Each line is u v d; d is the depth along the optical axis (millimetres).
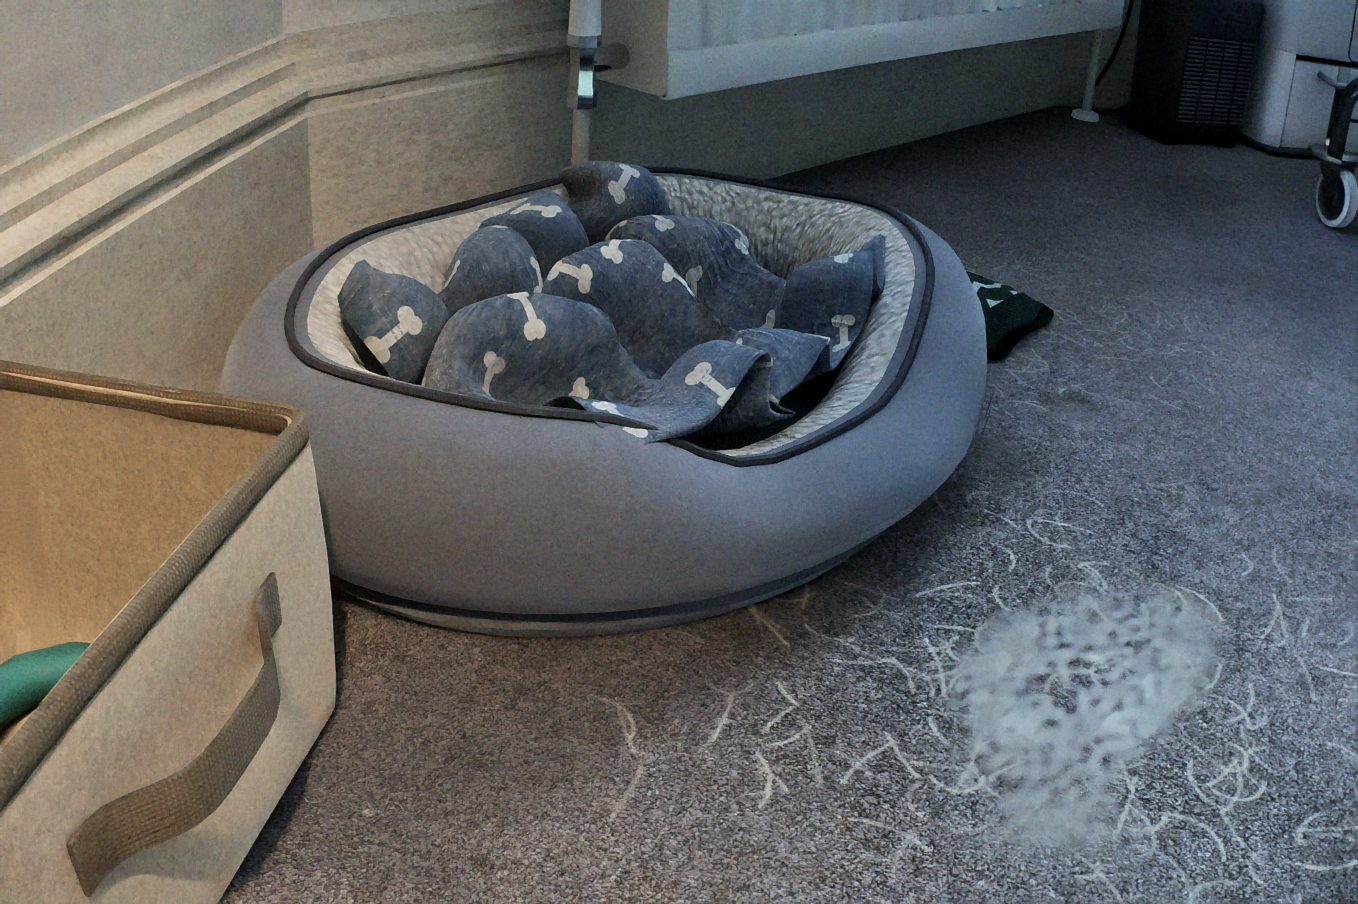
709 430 712
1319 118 1677
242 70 855
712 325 759
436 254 827
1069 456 862
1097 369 993
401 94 994
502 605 624
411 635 651
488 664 635
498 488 587
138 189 719
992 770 583
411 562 601
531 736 590
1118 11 1611
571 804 552
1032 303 1057
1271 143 1687
